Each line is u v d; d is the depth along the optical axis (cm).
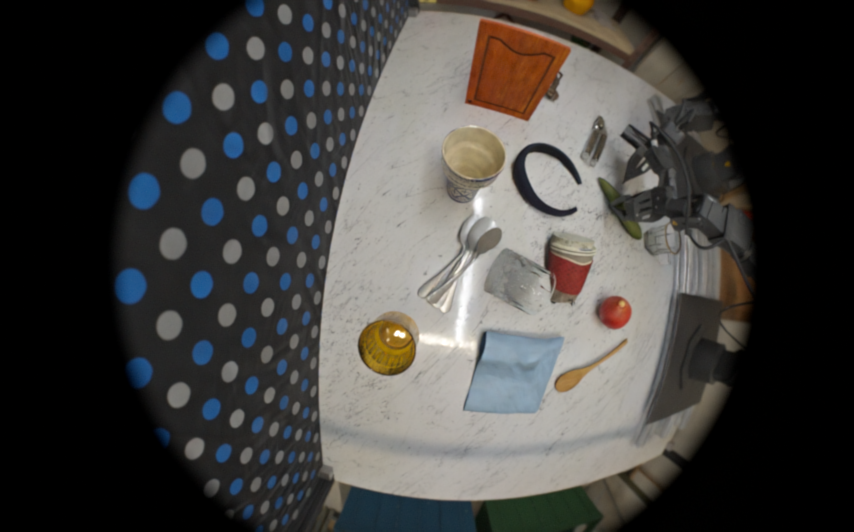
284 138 19.5
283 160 20.6
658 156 21.2
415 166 38.8
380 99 39.8
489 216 38.3
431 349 37.1
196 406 10.0
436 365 37.0
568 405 36.2
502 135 39.2
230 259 15.6
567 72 40.6
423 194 38.5
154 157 6.1
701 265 34.2
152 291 7.5
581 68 40.8
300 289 29.5
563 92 40.0
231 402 14.5
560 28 41.6
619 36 37.3
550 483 34.7
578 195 38.5
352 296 37.7
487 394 35.9
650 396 35.3
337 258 38.0
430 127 39.3
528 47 21.7
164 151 6.7
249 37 8.8
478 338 37.2
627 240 38.0
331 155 31.3
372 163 38.9
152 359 6.8
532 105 34.2
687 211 18.4
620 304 30.3
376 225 38.3
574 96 40.0
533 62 24.2
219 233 13.8
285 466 21.6
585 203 38.4
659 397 31.2
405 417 36.4
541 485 34.8
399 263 37.9
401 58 40.6
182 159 8.4
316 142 26.1
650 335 36.7
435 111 39.5
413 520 43.8
